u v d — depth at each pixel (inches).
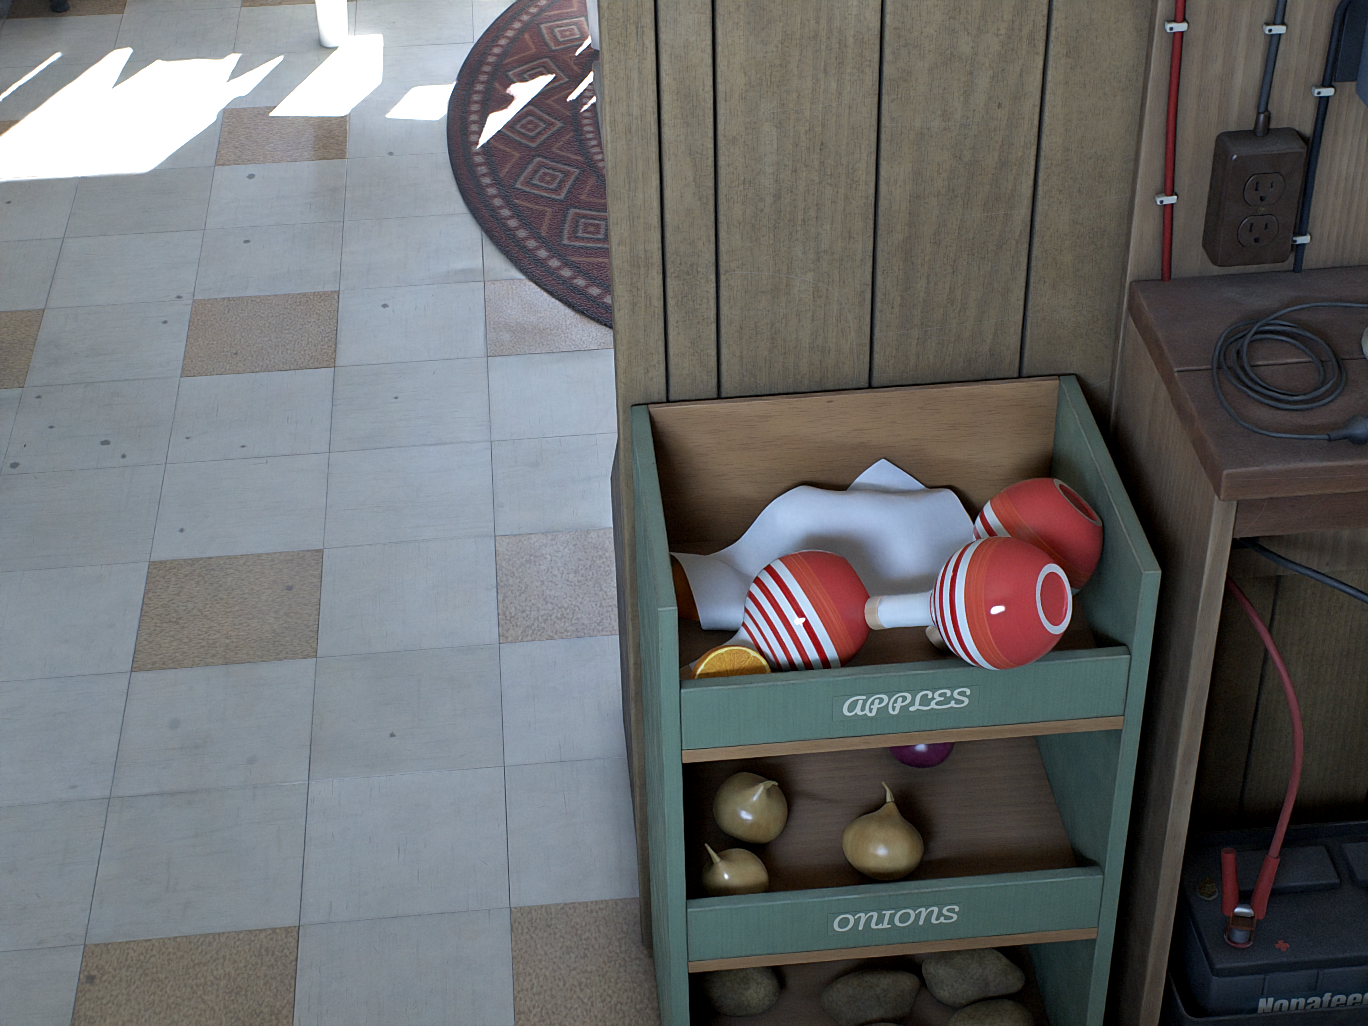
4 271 141.65
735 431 78.17
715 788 84.62
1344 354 71.84
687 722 71.08
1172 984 83.32
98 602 113.90
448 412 127.52
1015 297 76.85
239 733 105.54
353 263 141.67
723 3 69.54
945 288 76.37
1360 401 69.62
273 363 132.17
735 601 76.34
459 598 113.55
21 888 97.63
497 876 97.56
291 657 110.02
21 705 107.51
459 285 139.17
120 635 111.69
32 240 144.87
